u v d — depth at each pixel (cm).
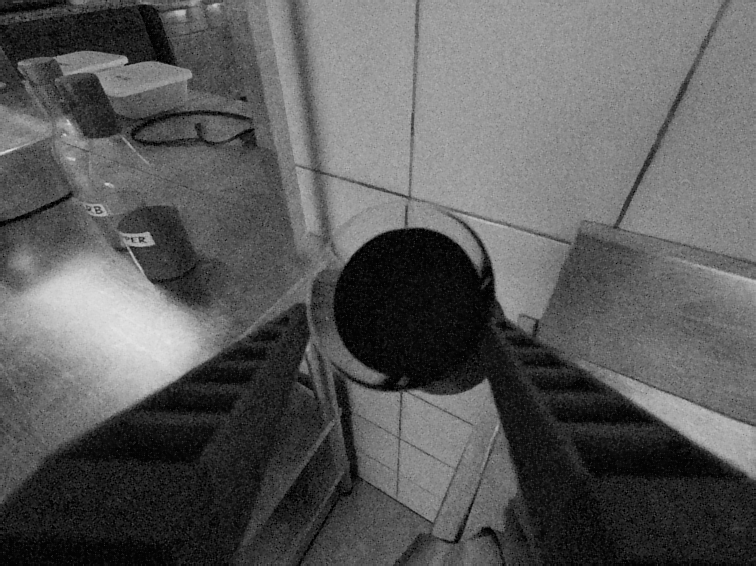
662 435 6.9
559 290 36.9
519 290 42.4
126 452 7.4
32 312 43.7
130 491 5.6
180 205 60.5
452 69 32.1
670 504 5.5
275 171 40.3
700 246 30.5
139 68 94.3
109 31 241.3
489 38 29.3
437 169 38.5
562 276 35.8
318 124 42.8
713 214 28.8
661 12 23.8
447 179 38.6
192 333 41.2
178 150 75.7
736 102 24.5
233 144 77.6
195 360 38.6
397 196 43.2
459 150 36.1
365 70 36.1
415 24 31.4
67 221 57.4
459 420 65.6
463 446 70.5
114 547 5.1
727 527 5.2
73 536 5.0
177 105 93.2
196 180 66.5
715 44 23.4
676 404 36.7
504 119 32.3
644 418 7.4
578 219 34.2
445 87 33.2
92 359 38.8
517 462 8.7
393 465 94.7
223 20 298.3
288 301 46.1
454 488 30.3
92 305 44.4
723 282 29.0
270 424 9.2
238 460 7.3
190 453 7.4
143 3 261.8
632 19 24.6
